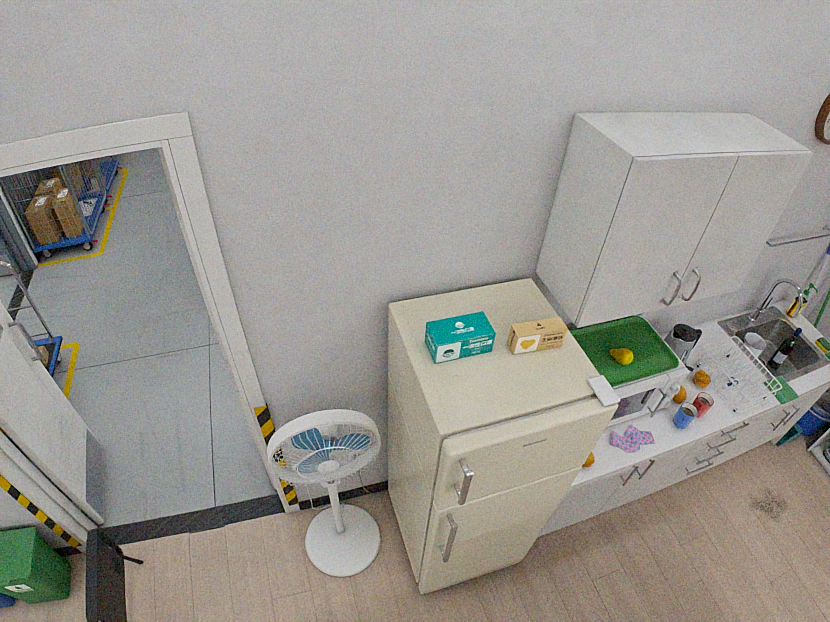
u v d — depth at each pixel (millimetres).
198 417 2928
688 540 2483
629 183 1238
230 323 1528
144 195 4792
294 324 1634
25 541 1861
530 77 1281
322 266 1507
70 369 3112
